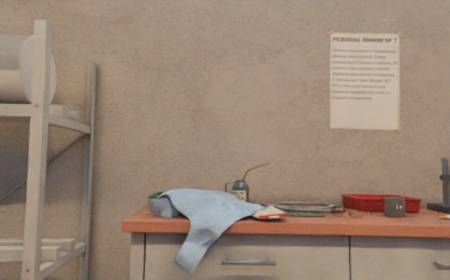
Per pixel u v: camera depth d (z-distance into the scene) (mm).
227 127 1548
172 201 1059
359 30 1587
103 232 1509
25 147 1525
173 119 1546
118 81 1552
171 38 1569
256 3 1586
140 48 1563
